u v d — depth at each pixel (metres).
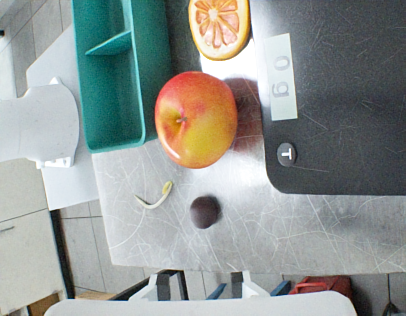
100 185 0.517
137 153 0.455
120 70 0.452
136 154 0.457
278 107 0.304
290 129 0.300
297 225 0.326
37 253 2.137
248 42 0.335
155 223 0.451
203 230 0.401
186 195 0.411
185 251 0.423
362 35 0.249
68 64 0.799
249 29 0.329
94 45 0.432
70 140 0.796
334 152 0.277
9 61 2.628
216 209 0.384
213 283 1.538
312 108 0.285
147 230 0.462
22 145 0.714
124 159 0.474
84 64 0.421
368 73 0.251
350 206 0.291
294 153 0.298
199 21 0.361
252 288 0.251
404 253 0.263
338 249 0.302
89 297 2.094
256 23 0.307
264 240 0.352
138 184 0.462
